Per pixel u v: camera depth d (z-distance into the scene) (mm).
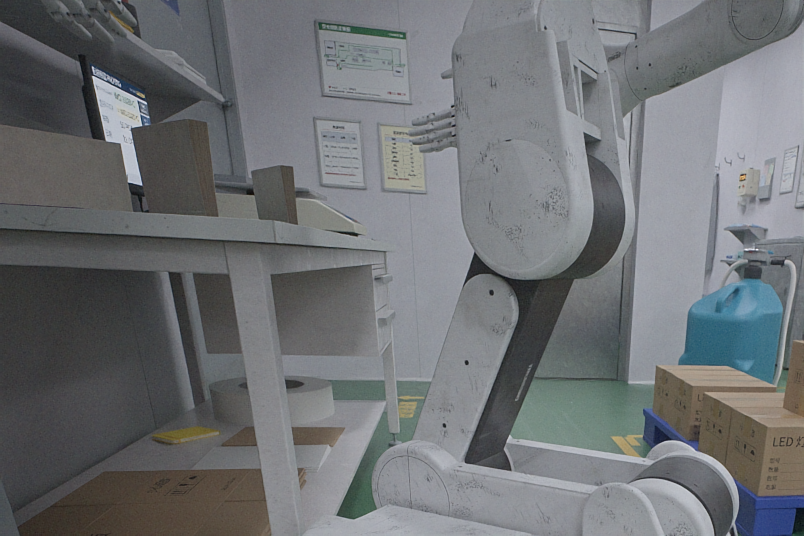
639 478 854
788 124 5295
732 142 6357
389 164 3547
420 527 877
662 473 856
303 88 3346
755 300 3324
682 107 3736
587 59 779
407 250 3730
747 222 6098
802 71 5057
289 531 969
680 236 4007
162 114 2098
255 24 3210
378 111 3449
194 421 2129
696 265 4094
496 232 764
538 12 674
